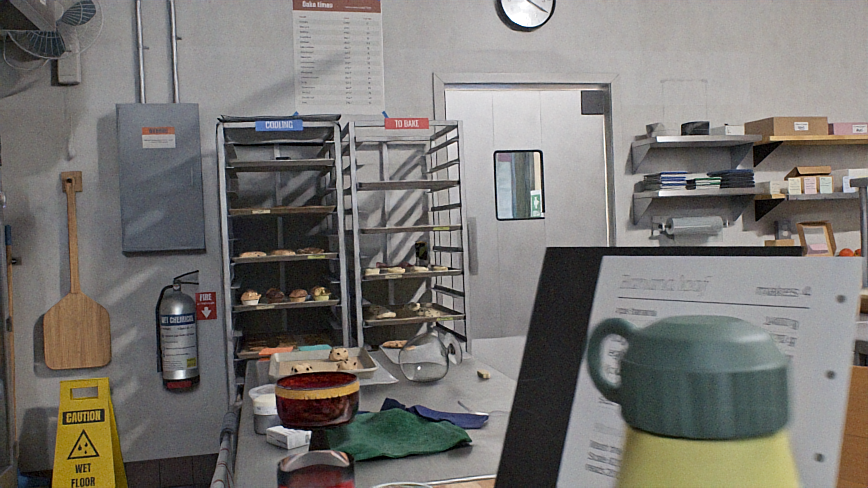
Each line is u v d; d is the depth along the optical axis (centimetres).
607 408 67.4
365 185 342.9
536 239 440.8
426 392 166.1
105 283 385.4
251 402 163.2
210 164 395.6
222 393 398.1
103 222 384.9
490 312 435.3
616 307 70.1
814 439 53.7
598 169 448.4
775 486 29.6
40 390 379.5
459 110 430.2
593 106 446.0
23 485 365.5
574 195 445.4
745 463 29.4
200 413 395.9
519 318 439.1
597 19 440.3
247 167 335.8
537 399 74.0
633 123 445.8
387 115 414.7
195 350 381.1
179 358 375.0
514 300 438.3
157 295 390.8
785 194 432.8
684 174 426.3
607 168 449.0
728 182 430.2
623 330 35.7
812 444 53.7
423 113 419.2
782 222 462.5
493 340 435.7
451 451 121.7
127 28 386.3
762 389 29.4
